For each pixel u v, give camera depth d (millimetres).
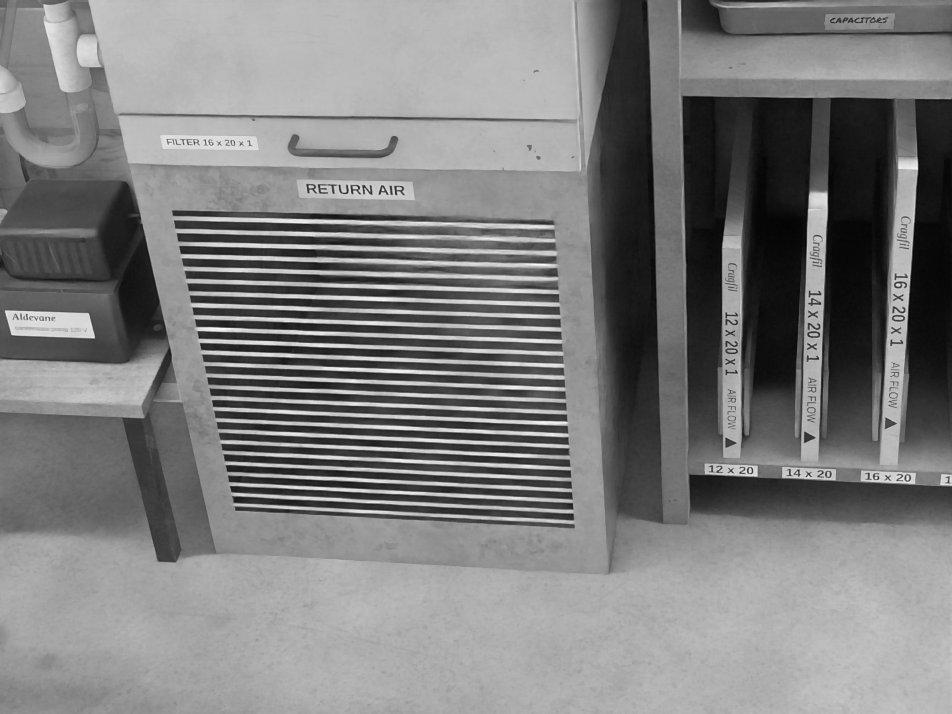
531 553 2170
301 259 1967
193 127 1875
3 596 2225
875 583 2125
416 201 1899
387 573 2203
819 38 1910
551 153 1824
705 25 1952
